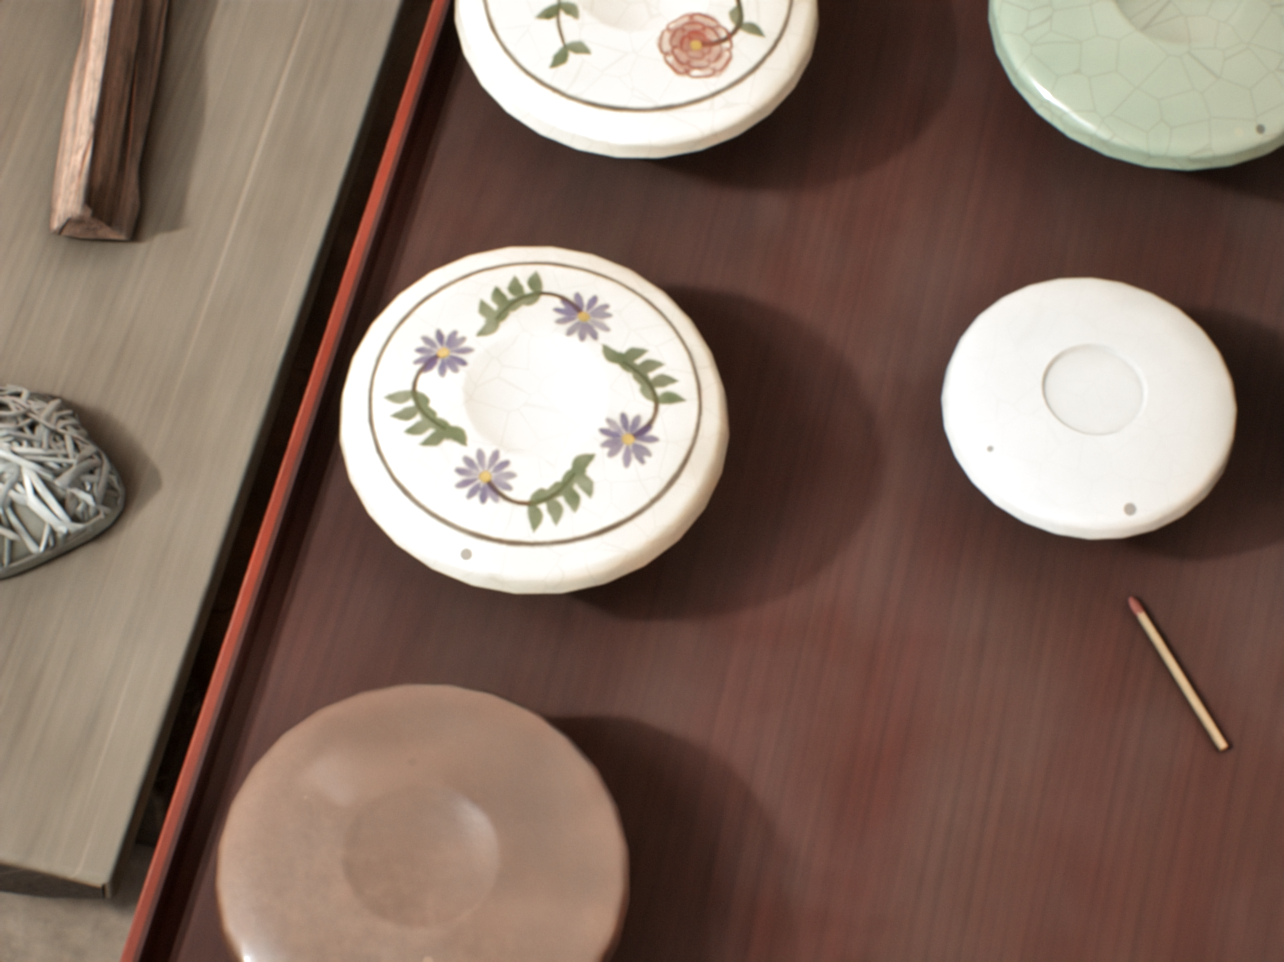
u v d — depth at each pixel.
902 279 1.015
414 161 1.025
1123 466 0.947
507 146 1.032
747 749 0.943
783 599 0.965
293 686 0.948
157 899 0.909
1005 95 1.046
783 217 1.023
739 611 0.963
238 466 1.147
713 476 0.940
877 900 0.924
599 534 0.924
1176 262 1.020
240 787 0.933
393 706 0.899
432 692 0.903
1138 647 0.961
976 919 0.922
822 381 0.998
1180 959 0.919
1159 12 1.007
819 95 1.044
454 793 0.885
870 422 0.992
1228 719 0.952
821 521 0.976
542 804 0.886
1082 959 0.918
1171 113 0.992
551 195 1.024
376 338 0.952
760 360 1.000
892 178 1.031
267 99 1.215
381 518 0.932
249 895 0.874
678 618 0.961
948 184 1.030
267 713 0.944
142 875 1.175
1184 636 0.963
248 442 1.151
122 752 1.098
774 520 0.976
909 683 0.954
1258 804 0.940
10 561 1.119
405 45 1.337
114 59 1.191
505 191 1.025
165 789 1.141
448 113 1.037
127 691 1.107
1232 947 0.921
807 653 0.957
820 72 1.048
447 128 1.034
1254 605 0.968
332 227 1.198
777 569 0.969
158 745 1.103
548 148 1.032
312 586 0.962
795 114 1.040
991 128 1.040
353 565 0.966
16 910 1.168
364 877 0.874
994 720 0.949
